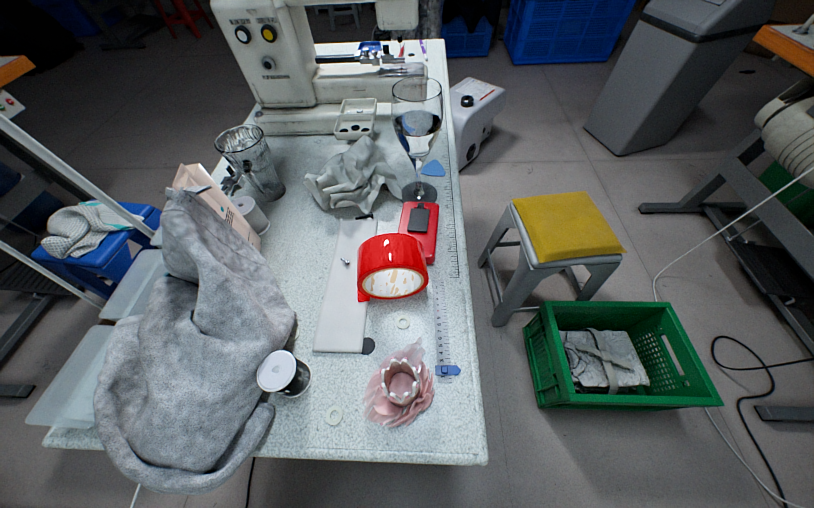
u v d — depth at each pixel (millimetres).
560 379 811
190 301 343
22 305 1316
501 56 2563
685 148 1734
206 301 300
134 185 1769
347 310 413
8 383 1118
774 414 911
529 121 1969
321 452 320
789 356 1047
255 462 937
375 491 881
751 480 857
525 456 914
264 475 917
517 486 873
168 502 889
